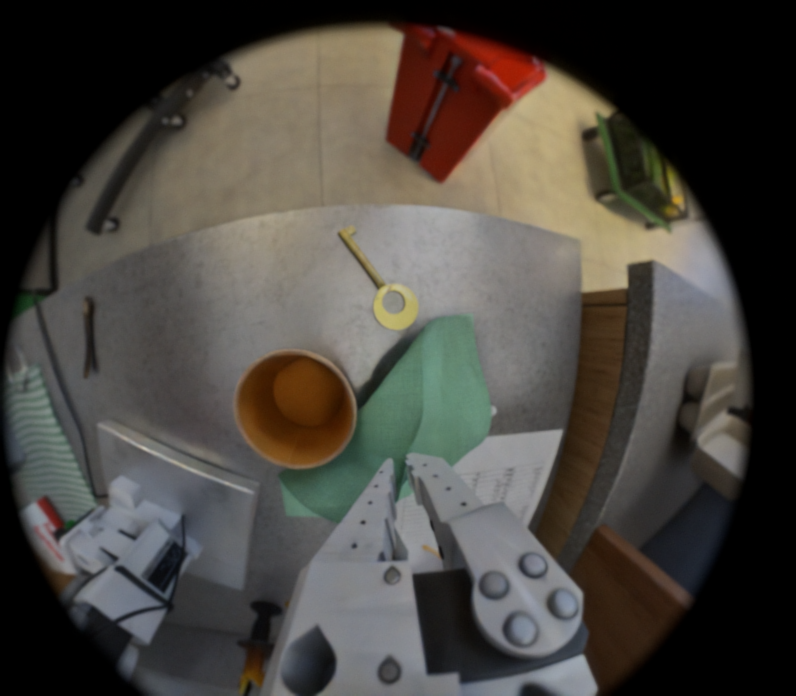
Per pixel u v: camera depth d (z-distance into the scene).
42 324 0.102
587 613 0.178
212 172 0.617
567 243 0.156
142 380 0.142
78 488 0.154
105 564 0.091
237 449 0.171
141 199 0.576
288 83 0.514
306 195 0.725
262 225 0.127
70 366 0.122
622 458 0.171
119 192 0.475
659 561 0.250
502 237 0.150
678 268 1.049
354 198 0.755
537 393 0.195
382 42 0.461
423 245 0.146
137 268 0.117
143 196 0.574
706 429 0.163
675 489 0.260
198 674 0.179
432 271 0.153
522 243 0.153
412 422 0.122
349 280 0.148
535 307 0.171
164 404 0.151
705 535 0.230
